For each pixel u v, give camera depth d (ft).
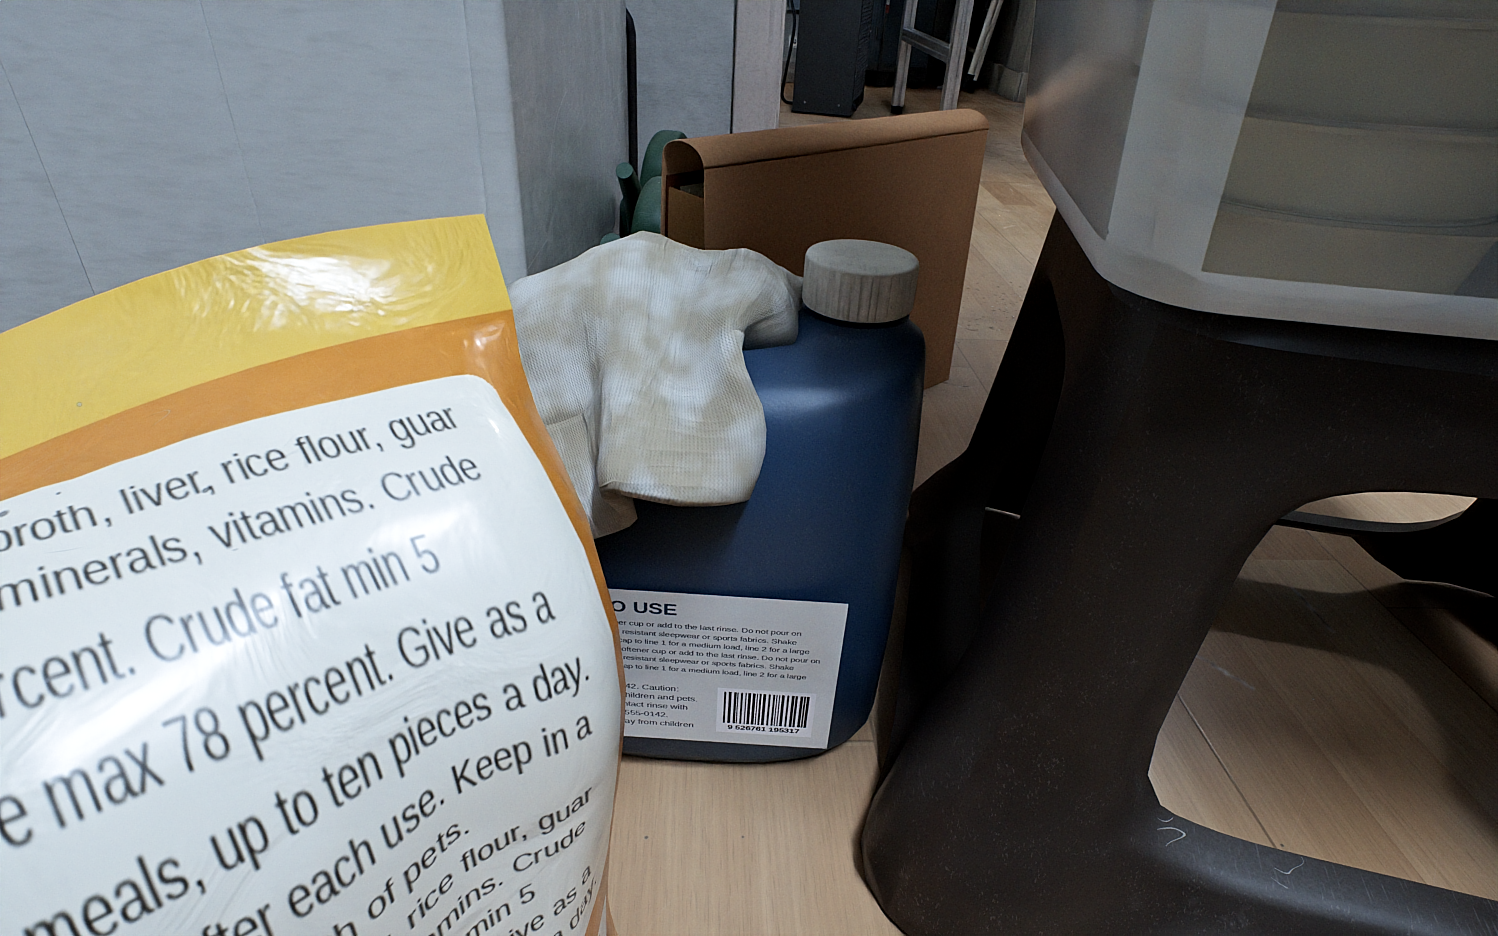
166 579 0.556
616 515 1.157
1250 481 0.930
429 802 0.621
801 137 2.051
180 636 0.539
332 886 0.564
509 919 0.725
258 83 1.262
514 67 1.322
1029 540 1.134
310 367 0.701
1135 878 1.152
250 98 1.273
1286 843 1.423
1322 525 1.887
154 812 0.500
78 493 0.602
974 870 1.175
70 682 0.505
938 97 8.826
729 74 3.642
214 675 0.533
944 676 1.414
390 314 0.756
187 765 0.514
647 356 1.142
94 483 0.607
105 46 1.226
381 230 0.753
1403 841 1.441
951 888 1.186
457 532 0.640
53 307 1.428
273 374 0.692
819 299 1.212
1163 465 0.957
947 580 1.664
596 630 0.689
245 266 0.708
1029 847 1.155
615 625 0.719
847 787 1.472
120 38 1.221
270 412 0.654
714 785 1.462
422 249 0.772
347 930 0.581
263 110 1.282
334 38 1.236
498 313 0.809
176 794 0.508
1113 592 1.033
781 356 1.207
